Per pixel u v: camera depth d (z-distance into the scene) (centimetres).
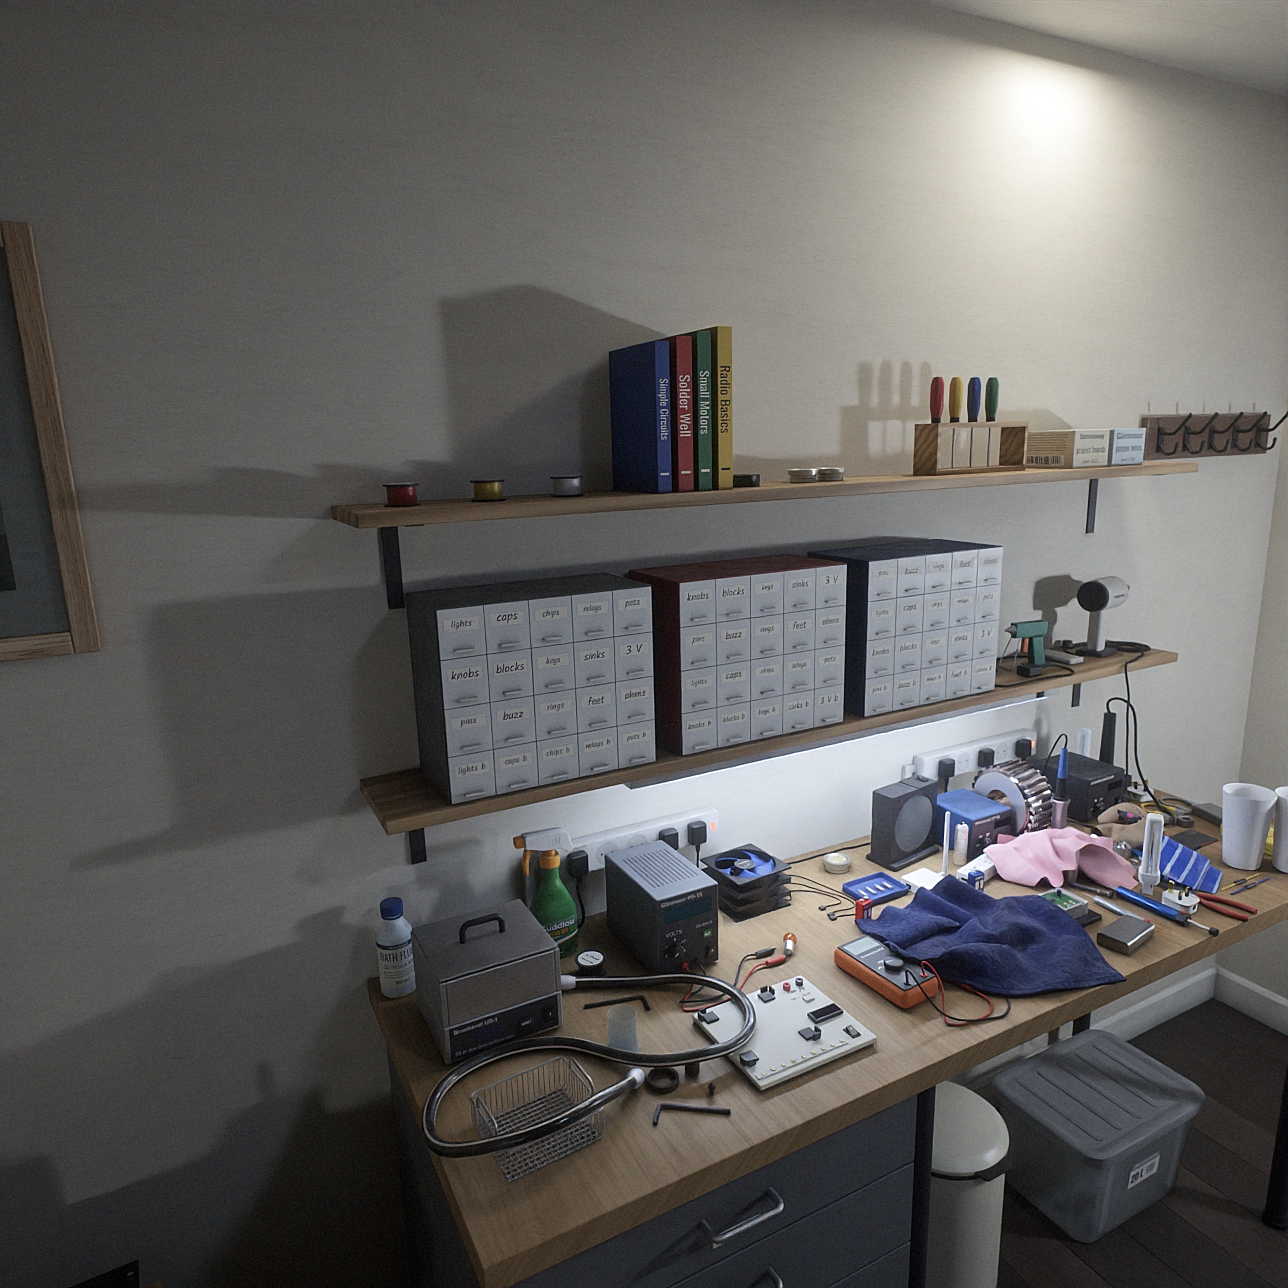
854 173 160.9
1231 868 173.9
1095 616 200.2
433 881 148.2
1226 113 204.2
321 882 139.4
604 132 138.4
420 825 125.1
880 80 159.8
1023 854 176.9
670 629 142.6
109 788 123.2
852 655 162.4
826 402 167.3
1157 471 186.4
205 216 116.1
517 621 127.2
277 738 132.4
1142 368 206.9
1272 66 194.5
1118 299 198.9
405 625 138.1
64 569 113.9
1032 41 174.2
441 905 149.6
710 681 144.7
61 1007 125.5
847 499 173.8
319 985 142.3
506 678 128.1
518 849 154.4
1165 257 203.6
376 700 138.2
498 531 142.3
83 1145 130.2
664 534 156.4
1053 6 163.9
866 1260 125.8
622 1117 114.4
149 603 121.3
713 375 137.4
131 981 129.1
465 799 128.6
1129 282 199.6
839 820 188.6
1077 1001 136.1
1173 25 173.2
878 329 169.7
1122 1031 252.9
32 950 122.5
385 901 139.7
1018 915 153.5
